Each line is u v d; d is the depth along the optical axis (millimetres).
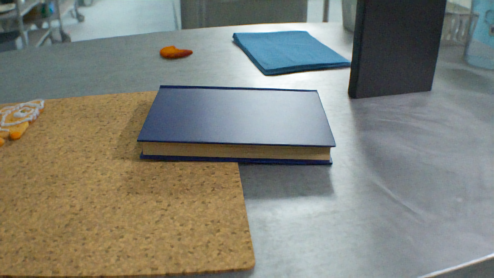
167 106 513
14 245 340
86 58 770
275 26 936
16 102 598
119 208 392
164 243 354
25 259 327
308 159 467
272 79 670
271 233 372
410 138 514
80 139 502
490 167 457
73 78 685
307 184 434
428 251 346
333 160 472
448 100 615
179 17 2547
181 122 479
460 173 447
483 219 378
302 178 443
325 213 395
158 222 377
